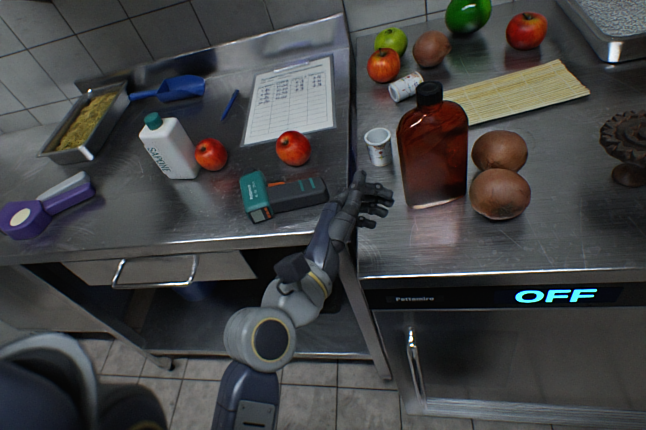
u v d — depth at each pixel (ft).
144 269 2.926
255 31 3.690
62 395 0.635
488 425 3.738
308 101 3.148
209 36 3.793
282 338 1.373
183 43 3.886
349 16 3.466
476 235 1.877
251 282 4.739
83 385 0.702
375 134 2.342
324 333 4.039
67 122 3.942
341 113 2.936
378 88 2.888
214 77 3.977
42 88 4.566
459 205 2.016
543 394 2.774
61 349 0.778
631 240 1.644
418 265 1.868
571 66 2.422
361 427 4.052
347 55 3.456
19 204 3.240
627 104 2.105
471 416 3.503
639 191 1.772
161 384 5.060
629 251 1.619
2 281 3.964
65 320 4.572
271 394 1.333
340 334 3.980
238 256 2.602
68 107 4.731
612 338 2.045
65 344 0.783
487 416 3.409
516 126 2.244
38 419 0.579
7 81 4.558
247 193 2.465
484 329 2.166
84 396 0.685
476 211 1.963
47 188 3.554
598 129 2.058
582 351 2.201
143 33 3.865
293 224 2.365
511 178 1.748
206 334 4.461
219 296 4.750
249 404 1.293
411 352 2.184
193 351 4.389
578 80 2.328
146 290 6.194
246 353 1.322
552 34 2.679
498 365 2.505
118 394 0.784
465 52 2.848
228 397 1.310
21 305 4.403
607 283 1.694
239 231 2.465
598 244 1.675
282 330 1.383
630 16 2.358
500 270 1.732
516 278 1.731
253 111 3.304
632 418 2.952
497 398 2.967
